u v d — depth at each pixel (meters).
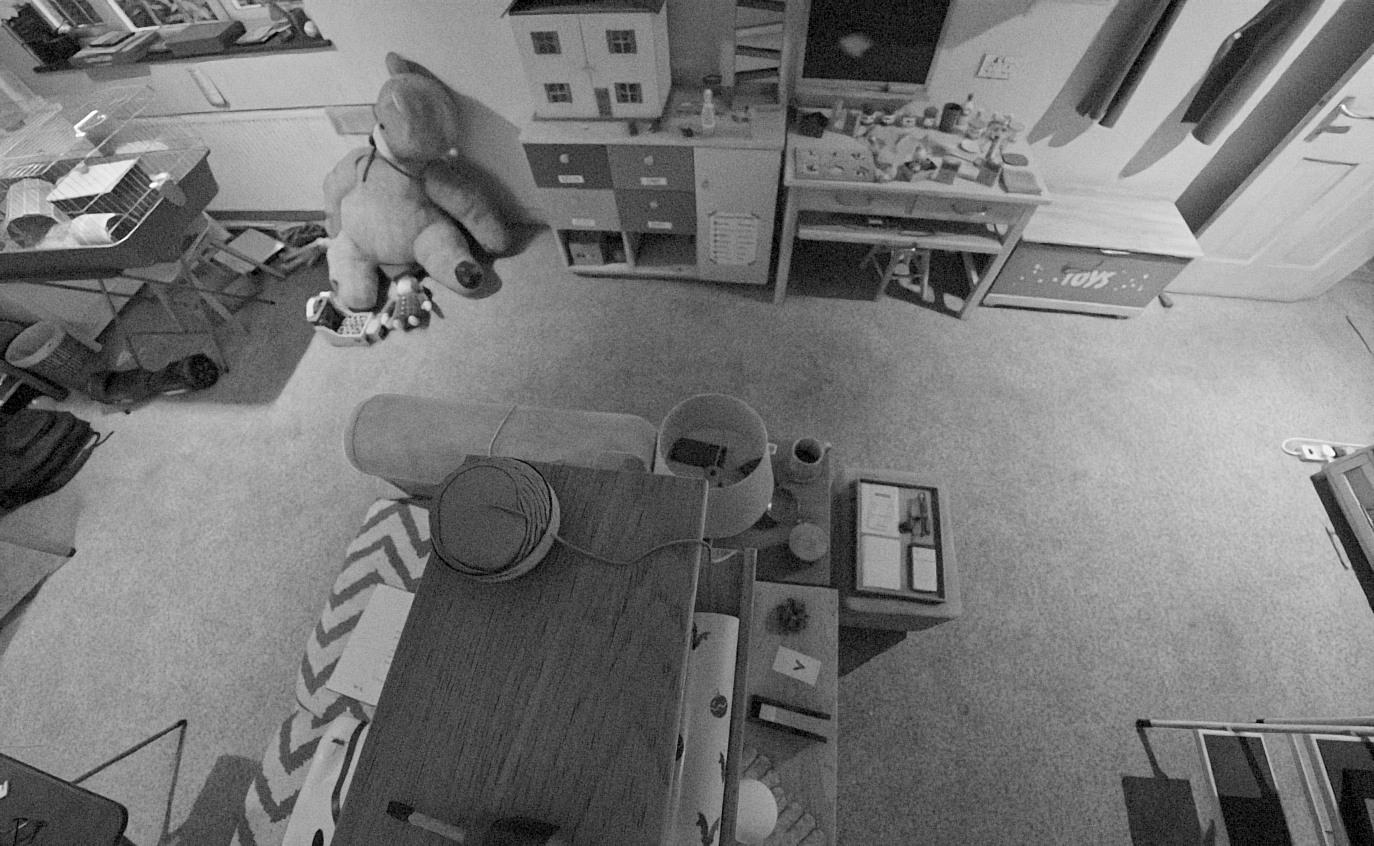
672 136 1.894
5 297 2.151
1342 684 1.524
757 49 1.865
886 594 1.404
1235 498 1.884
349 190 2.441
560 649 0.293
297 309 2.626
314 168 2.601
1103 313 2.397
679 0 1.838
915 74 1.950
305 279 2.747
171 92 2.342
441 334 2.480
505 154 2.518
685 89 2.082
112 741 1.581
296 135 2.428
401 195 2.335
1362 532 1.690
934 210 1.904
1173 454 1.996
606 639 0.295
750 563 0.474
